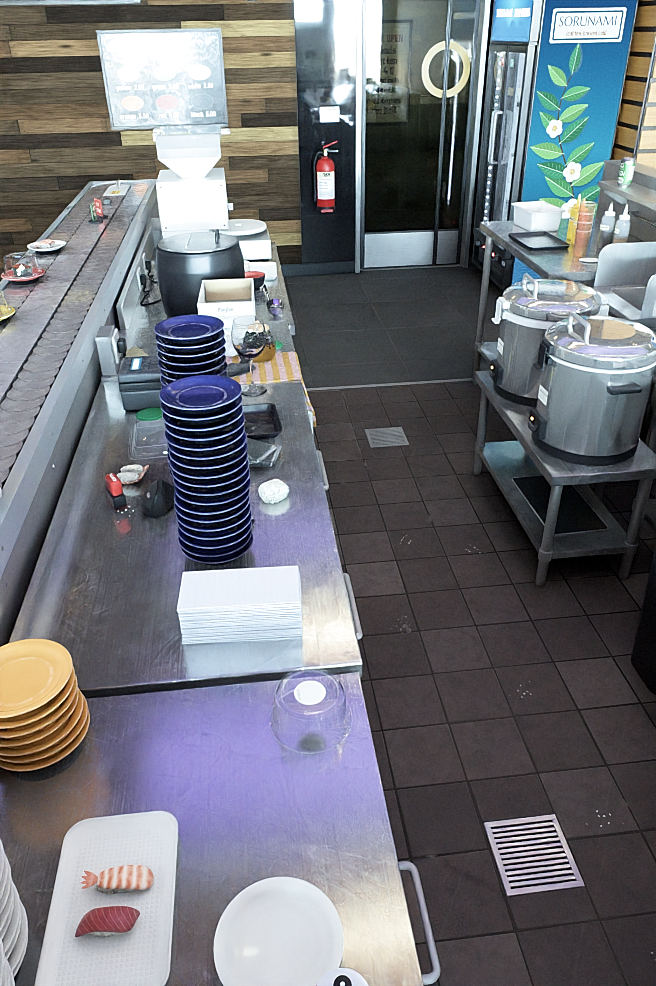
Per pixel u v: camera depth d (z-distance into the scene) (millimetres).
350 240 6271
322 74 5597
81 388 2110
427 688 2383
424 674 2436
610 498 3315
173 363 1566
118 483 1652
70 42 5310
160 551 1541
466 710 2302
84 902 918
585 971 1663
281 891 905
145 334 2644
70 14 5225
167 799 1043
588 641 2552
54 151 5661
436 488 3411
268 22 5383
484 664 2467
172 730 1146
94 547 1556
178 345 1569
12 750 1036
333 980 702
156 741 1129
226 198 3374
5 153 5633
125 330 2683
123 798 1046
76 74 5417
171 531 1602
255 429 2000
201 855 972
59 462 1816
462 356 4764
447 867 1874
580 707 2306
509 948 1707
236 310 2426
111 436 1982
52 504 1728
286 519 1634
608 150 5214
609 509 3243
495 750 2175
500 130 5436
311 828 1002
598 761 2137
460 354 4793
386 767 2130
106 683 1231
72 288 2589
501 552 2990
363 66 5656
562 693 2355
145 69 5433
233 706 1185
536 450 2657
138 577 1469
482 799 2037
